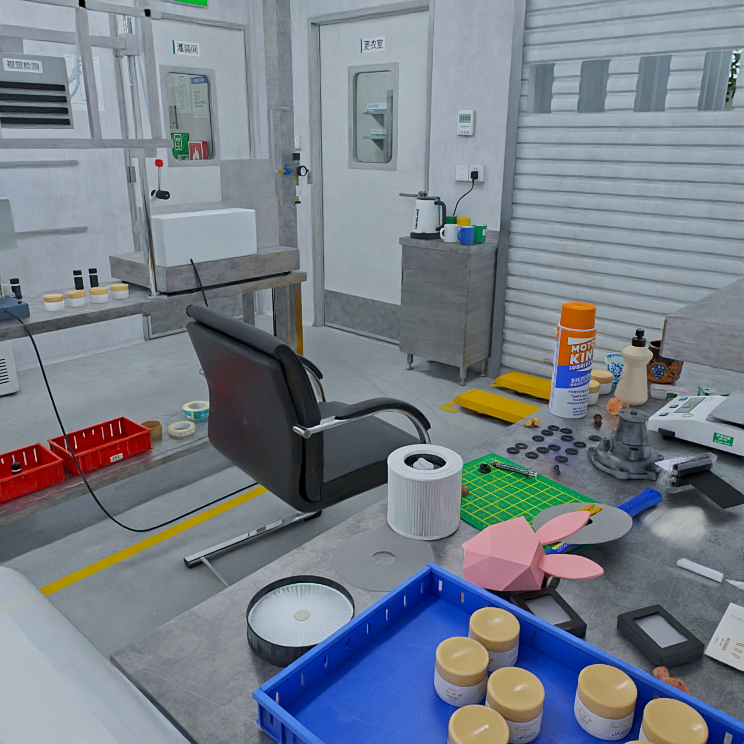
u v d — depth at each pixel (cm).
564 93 325.8
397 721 69.4
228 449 193.9
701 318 44.9
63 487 226.0
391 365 411.3
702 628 84.0
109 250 423.5
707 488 113.1
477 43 353.2
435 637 81.1
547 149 338.1
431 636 81.3
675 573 94.6
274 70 265.2
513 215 359.8
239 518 245.2
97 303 223.0
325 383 380.3
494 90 353.2
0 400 352.1
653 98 489.9
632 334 331.2
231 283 254.9
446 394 365.5
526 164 347.7
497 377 388.5
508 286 372.6
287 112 272.1
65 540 231.0
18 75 179.1
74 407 343.9
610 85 309.7
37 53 367.4
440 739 67.4
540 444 134.2
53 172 387.7
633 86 303.2
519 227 358.9
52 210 392.0
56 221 395.1
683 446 133.9
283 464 171.5
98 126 190.5
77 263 410.1
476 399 336.0
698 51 283.6
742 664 77.5
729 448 128.3
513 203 359.0
